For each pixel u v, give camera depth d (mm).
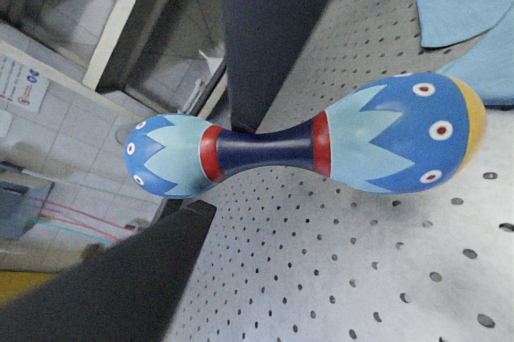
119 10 533
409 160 62
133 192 1208
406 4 236
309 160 84
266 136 92
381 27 253
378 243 145
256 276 226
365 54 253
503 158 114
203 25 907
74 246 1249
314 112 283
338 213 181
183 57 925
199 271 335
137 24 735
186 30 893
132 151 89
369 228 154
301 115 307
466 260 108
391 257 135
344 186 189
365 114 66
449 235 117
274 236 232
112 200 1184
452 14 173
